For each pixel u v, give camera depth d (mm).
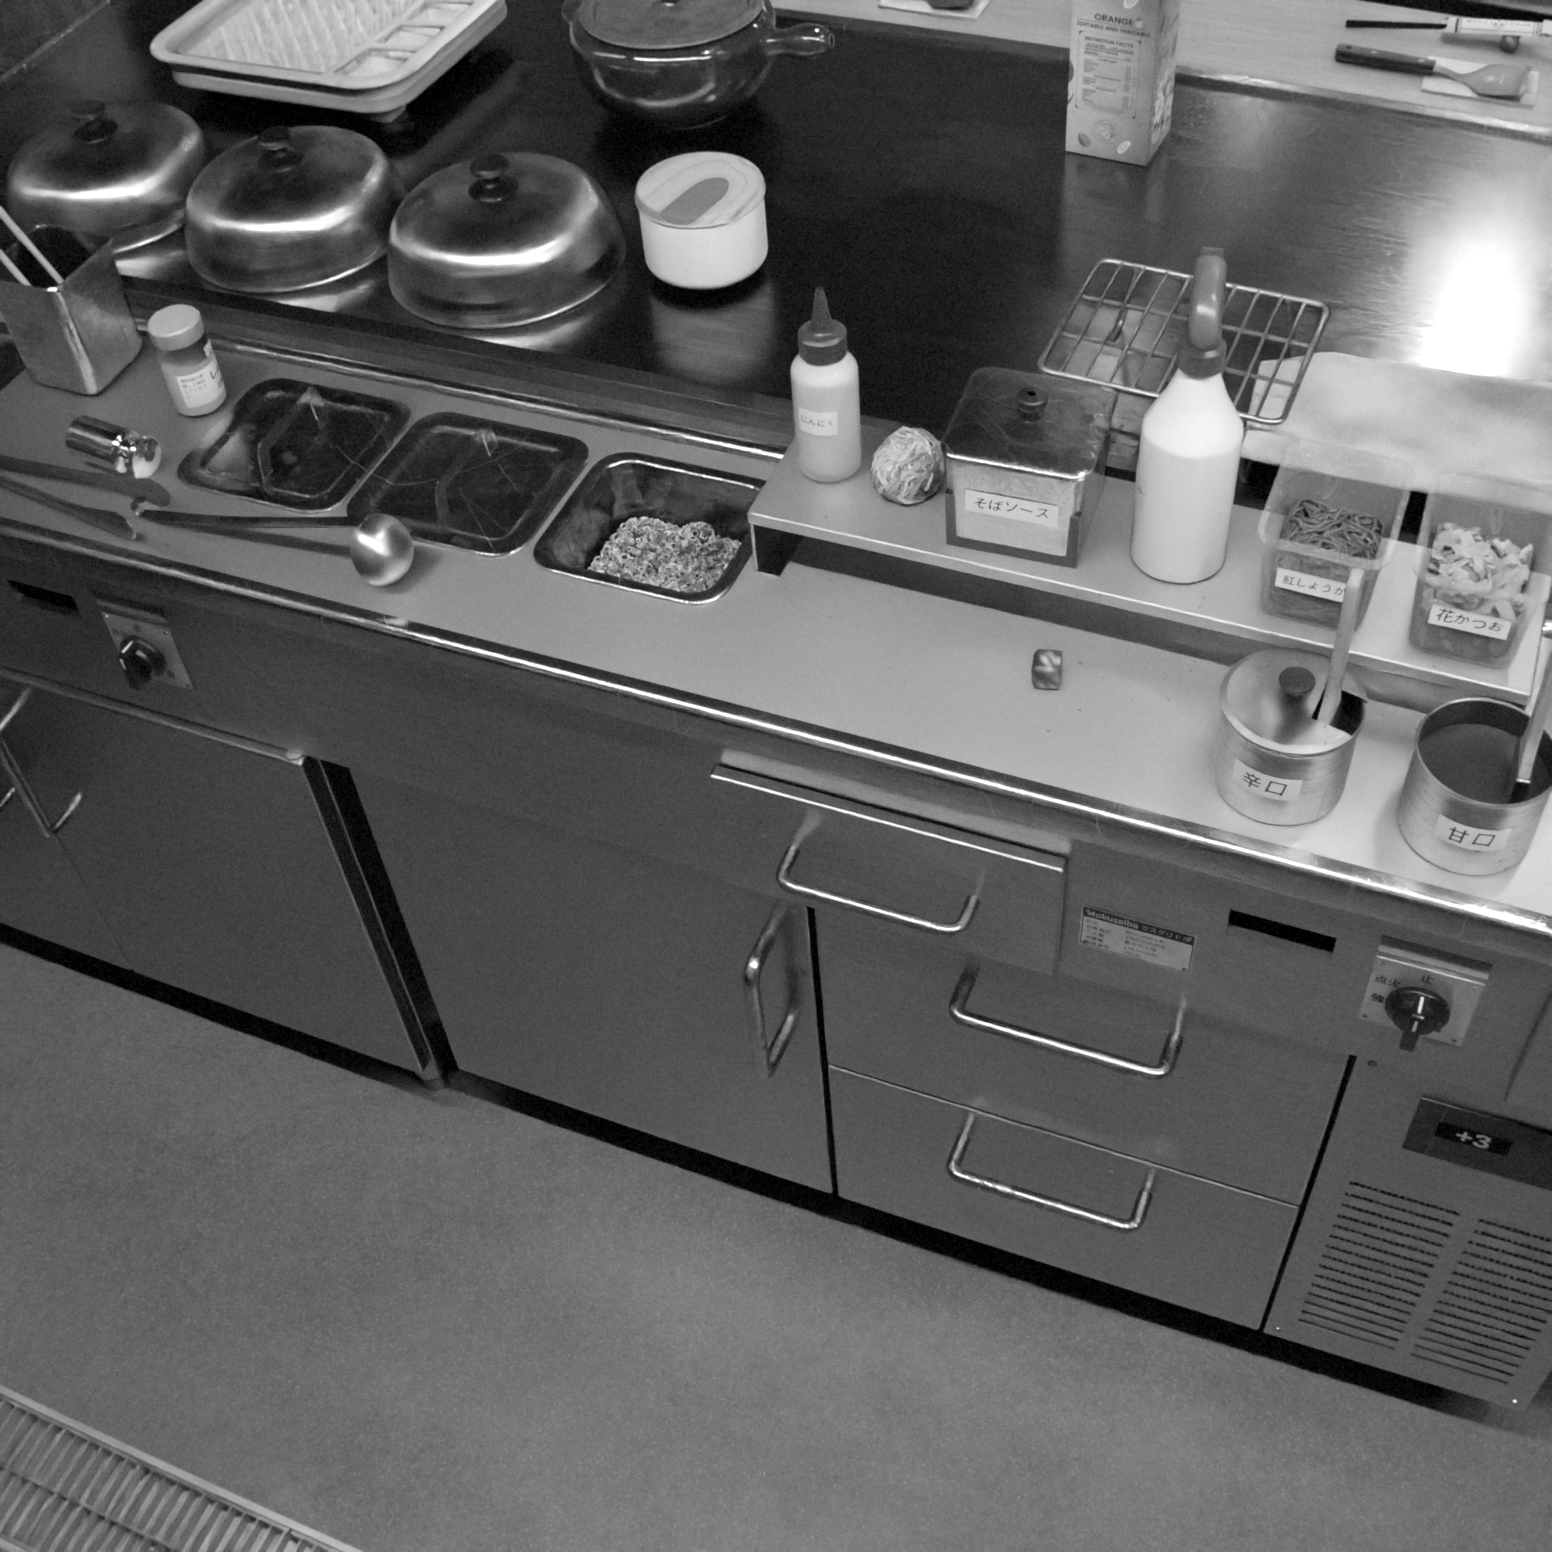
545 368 1714
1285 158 1867
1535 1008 1284
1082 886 1380
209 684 1647
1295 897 1275
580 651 1427
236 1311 1996
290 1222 2068
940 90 1992
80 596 1623
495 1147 2122
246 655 1588
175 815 1838
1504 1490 1790
